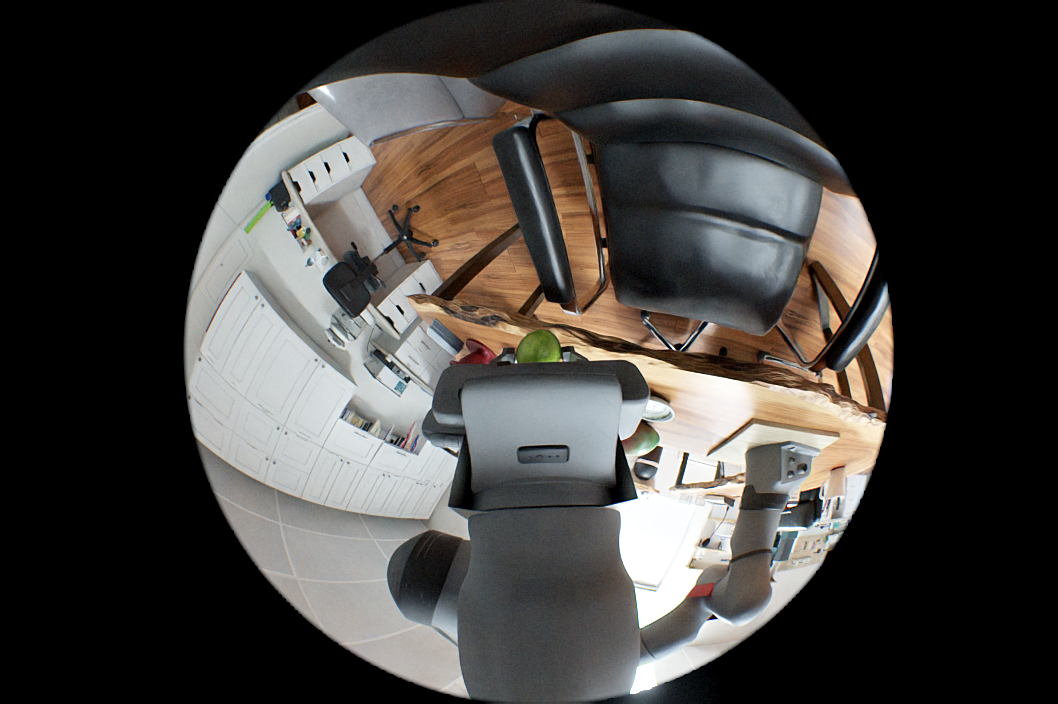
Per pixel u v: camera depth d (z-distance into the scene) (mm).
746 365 216
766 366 192
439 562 86
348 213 1179
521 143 180
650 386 327
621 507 78
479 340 533
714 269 308
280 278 788
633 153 234
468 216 1109
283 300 871
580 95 82
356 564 742
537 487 78
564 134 534
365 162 796
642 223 339
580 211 815
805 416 142
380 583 723
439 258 1611
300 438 924
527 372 78
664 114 94
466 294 1887
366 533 1285
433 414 164
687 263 340
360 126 140
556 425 75
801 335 507
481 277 1571
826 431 107
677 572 1233
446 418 148
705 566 1112
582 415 74
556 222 279
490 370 82
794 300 457
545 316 1592
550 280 356
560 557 54
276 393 743
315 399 1093
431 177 924
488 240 1217
